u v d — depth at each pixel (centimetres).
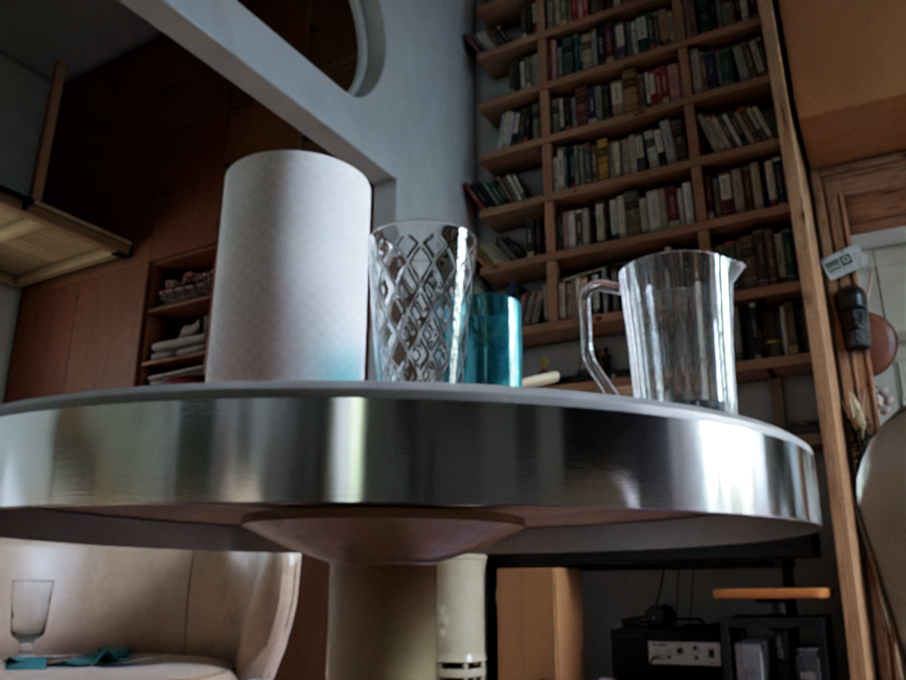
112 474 38.5
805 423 282.8
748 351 313.8
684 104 333.8
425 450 37.8
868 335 288.0
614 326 332.1
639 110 343.8
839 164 311.6
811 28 284.8
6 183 481.5
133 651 167.3
